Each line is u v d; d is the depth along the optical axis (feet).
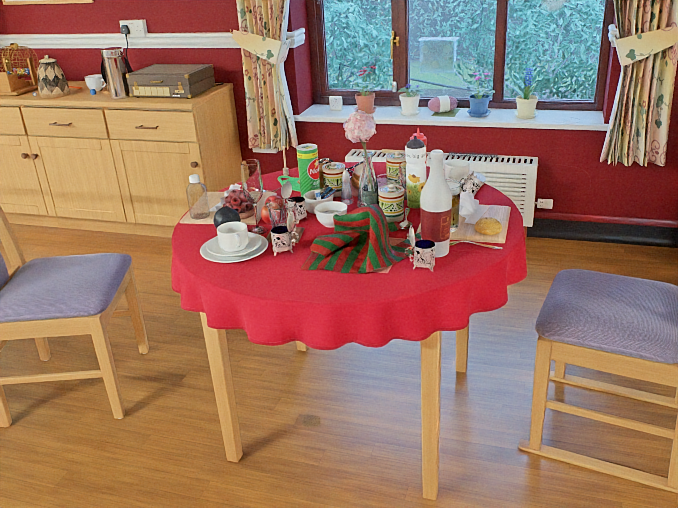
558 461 6.975
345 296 5.319
